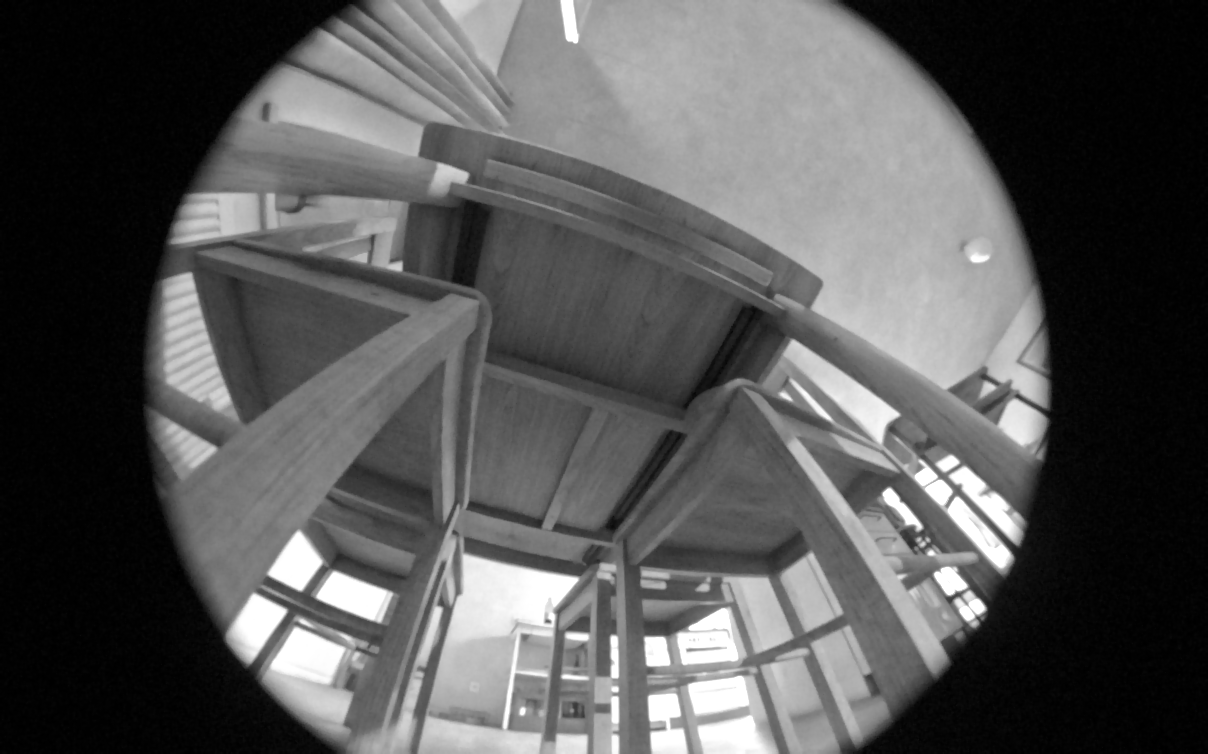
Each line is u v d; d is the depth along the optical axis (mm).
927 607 759
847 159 1528
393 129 876
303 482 89
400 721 257
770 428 274
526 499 810
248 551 60
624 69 1349
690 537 528
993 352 2255
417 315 219
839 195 1675
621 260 532
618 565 495
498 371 558
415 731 395
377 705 194
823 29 1059
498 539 1043
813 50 1156
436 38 607
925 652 82
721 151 1604
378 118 772
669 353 632
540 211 412
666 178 1719
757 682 465
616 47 1272
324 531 587
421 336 193
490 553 991
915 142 1357
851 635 884
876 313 2149
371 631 261
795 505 211
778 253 512
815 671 367
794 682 991
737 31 1161
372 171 227
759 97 1387
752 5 1048
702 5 1086
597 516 849
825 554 166
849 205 1704
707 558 546
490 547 1012
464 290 289
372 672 221
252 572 61
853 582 137
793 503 214
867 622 116
